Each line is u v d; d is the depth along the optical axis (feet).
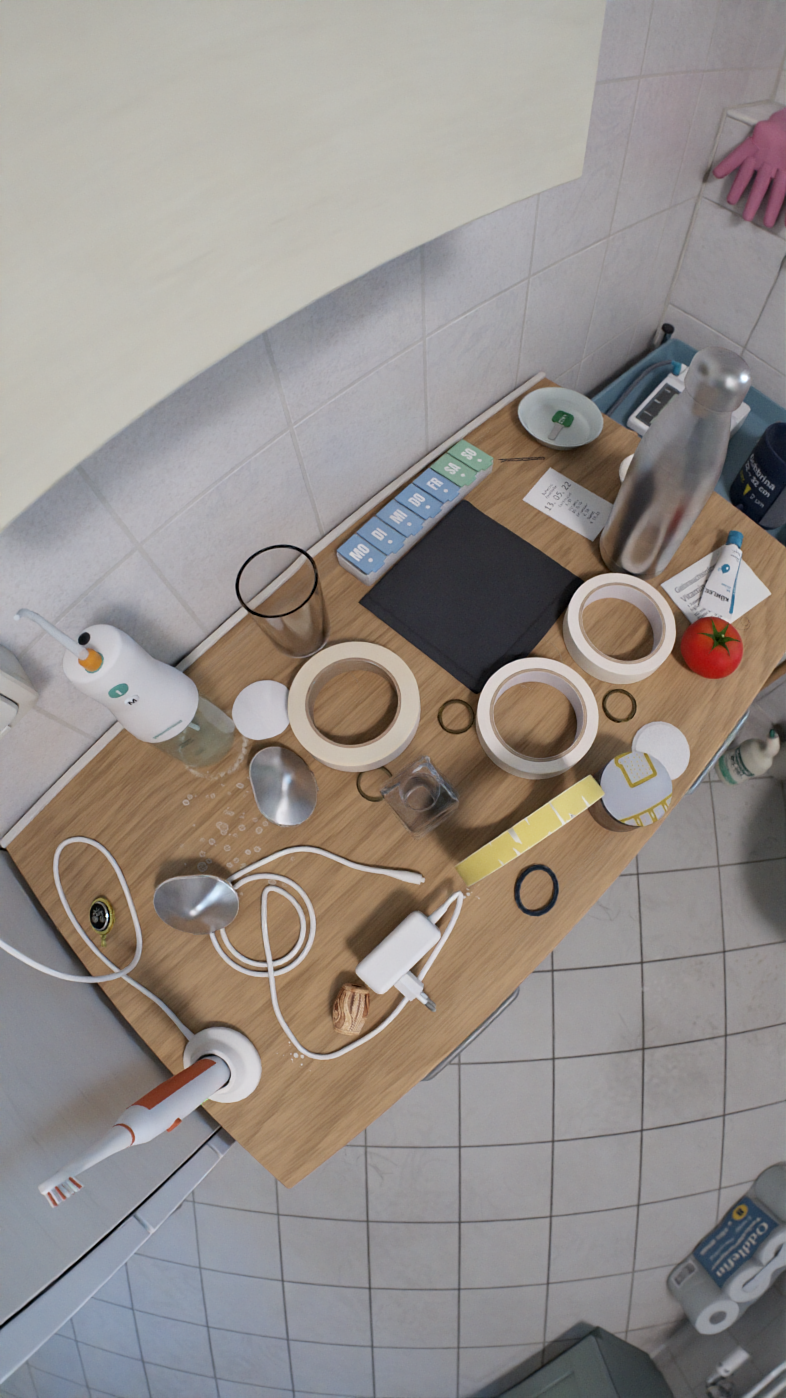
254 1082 1.347
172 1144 1.150
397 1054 1.407
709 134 1.662
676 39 1.118
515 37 0.470
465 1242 3.190
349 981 1.481
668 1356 2.508
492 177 0.662
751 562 1.886
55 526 1.124
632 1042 3.713
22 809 1.651
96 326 0.467
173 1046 1.414
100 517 1.209
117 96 0.303
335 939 1.522
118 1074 1.240
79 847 1.620
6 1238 0.557
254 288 0.569
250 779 1.577
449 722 1.726
